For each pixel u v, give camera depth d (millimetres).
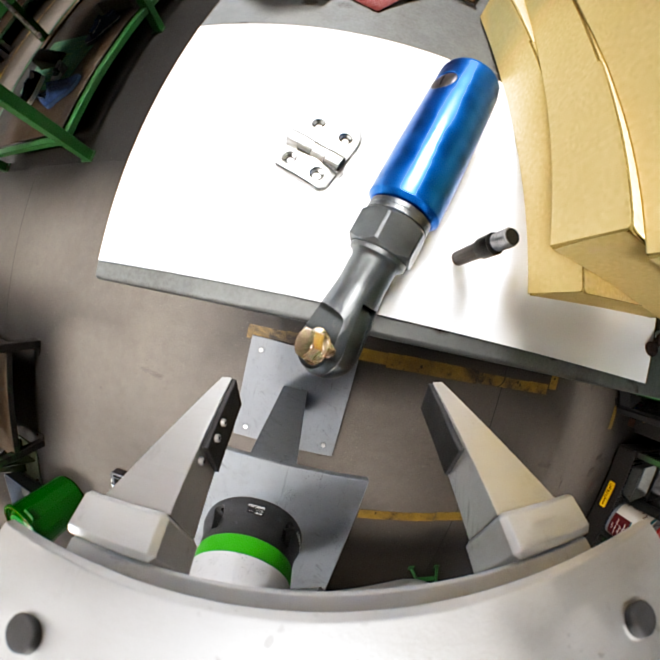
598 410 1126
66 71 681
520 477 55
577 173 86
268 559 242
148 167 143
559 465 1133
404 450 1080
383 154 149
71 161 932
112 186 960
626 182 59
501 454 63
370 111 146
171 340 1016
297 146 139
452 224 153
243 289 153
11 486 941
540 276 143
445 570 1144
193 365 1026
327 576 341
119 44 709
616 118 57
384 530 1104
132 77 914
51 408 1007
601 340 163
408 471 1087
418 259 153
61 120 713
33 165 912
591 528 1089
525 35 101
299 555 336
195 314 1015
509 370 1079
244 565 217
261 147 146
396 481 1088
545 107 111
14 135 690
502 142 150
